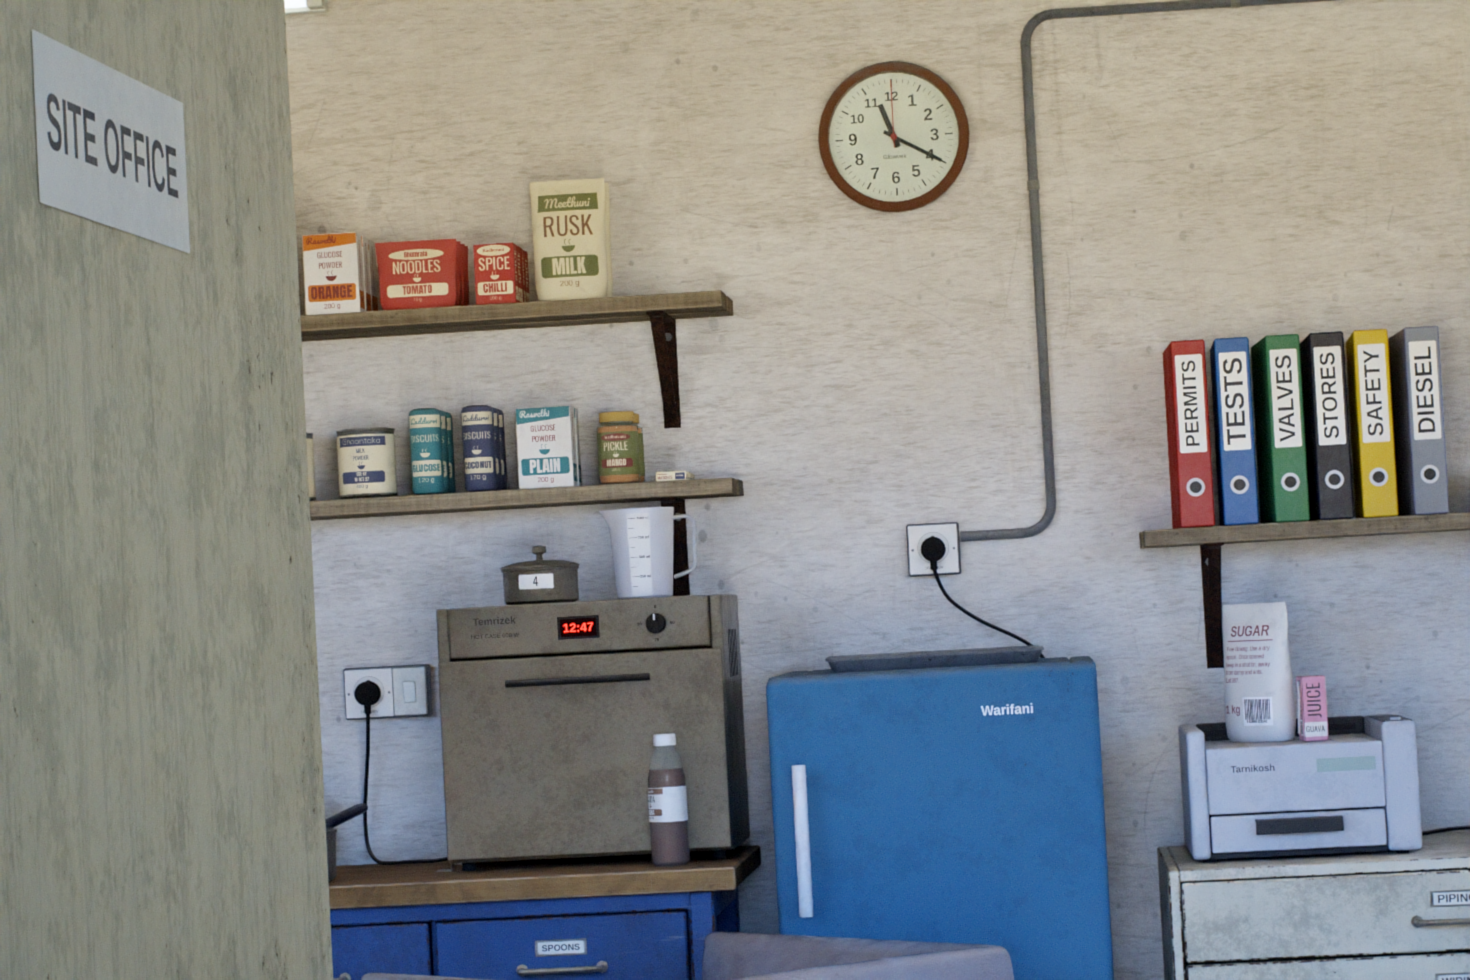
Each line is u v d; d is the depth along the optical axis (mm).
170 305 2205
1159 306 6658
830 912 6056
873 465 6691
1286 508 6361
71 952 1939
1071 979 6022
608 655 6285
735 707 6451
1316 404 6362
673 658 6276
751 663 6698
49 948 1902
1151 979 6624
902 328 6694
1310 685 6236
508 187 6758
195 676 2214
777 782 6070
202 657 2232
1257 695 6316
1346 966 5987
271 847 2373
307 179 6788
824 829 6061
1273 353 6370
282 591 2441
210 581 2261
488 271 6534
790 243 6714
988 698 6046
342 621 6759
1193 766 6160
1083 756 6031
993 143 6690
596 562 6726
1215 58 6663
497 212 6759
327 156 6787
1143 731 6638
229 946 2256
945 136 6679
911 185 6681
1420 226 6625
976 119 6694
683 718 6271
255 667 2358
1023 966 6029
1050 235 6677
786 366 6708
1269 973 5996
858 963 5345
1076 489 6660
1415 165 6629
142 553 2115
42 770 1907
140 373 2132
